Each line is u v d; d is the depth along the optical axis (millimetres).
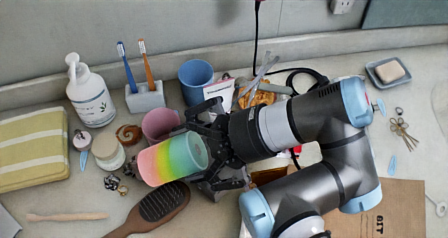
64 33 650
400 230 600
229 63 801
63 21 626
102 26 661
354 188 406
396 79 800
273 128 451
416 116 752
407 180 656
